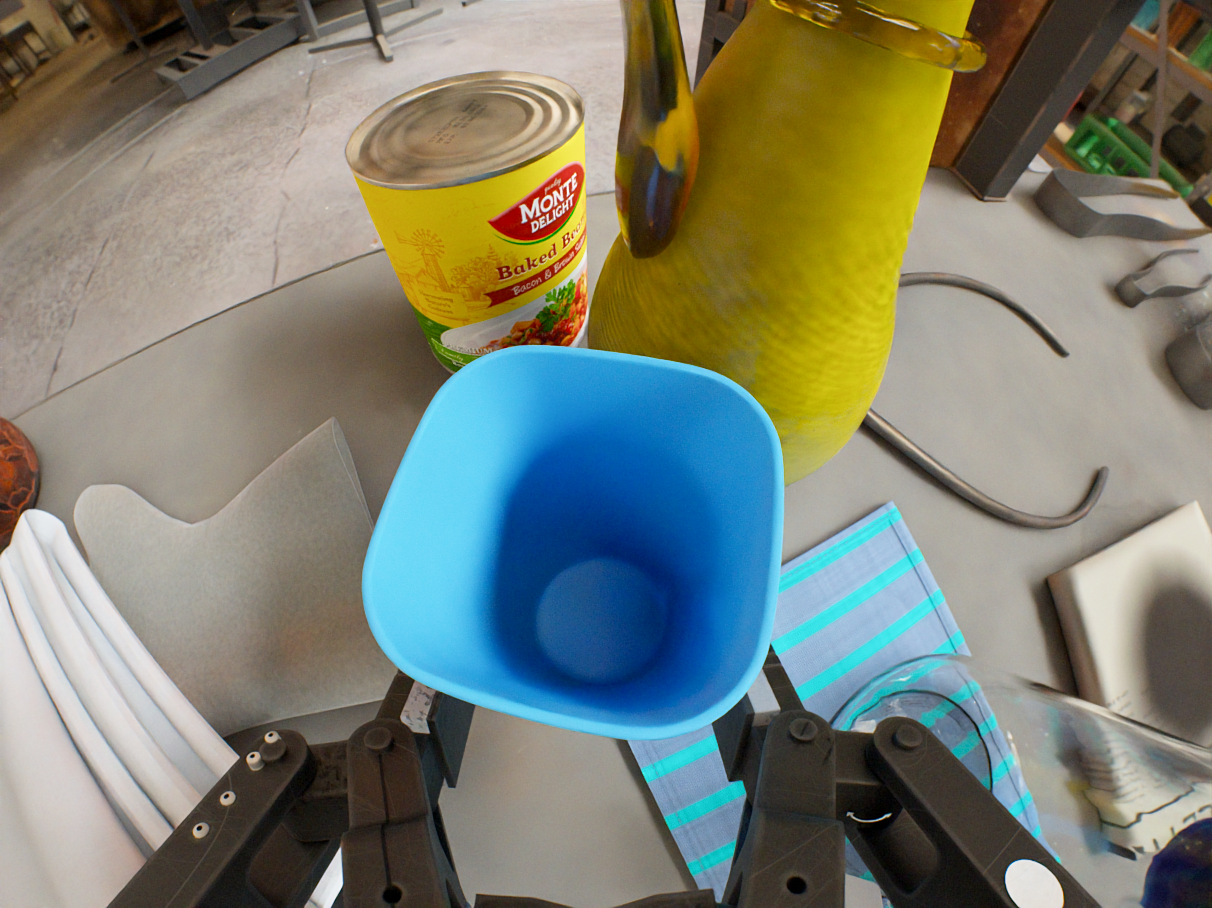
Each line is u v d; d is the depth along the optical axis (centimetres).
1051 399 19.9
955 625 15.2
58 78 269.7
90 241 111.4
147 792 8.7
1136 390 20.4
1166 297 24.7
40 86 274.7
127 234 109.9
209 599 15.7
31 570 10.6
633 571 16.4
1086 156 90.7
